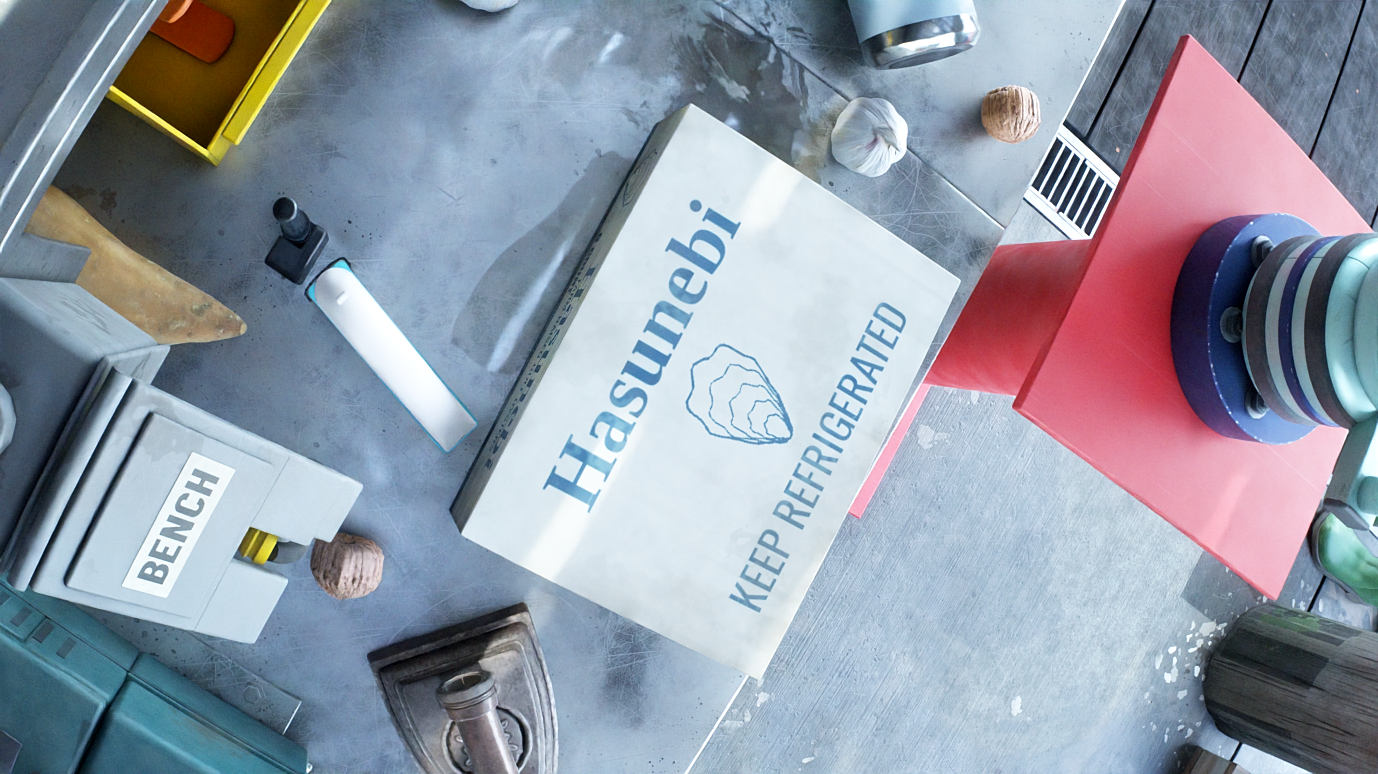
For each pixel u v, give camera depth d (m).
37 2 0.237
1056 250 1.027
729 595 0.665
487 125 0.685
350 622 0.676
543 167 0.697
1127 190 0.791
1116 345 0.794
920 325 0.692
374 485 0.677
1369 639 1.735
